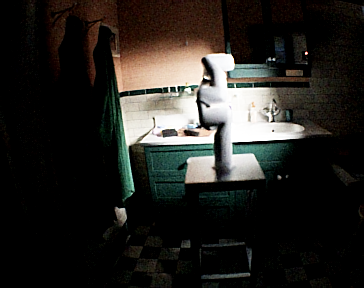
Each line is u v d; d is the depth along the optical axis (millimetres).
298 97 2005
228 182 1152
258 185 1148
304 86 1968
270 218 1799
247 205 1538
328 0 1703
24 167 1015
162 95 2121
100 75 1400
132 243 1943
